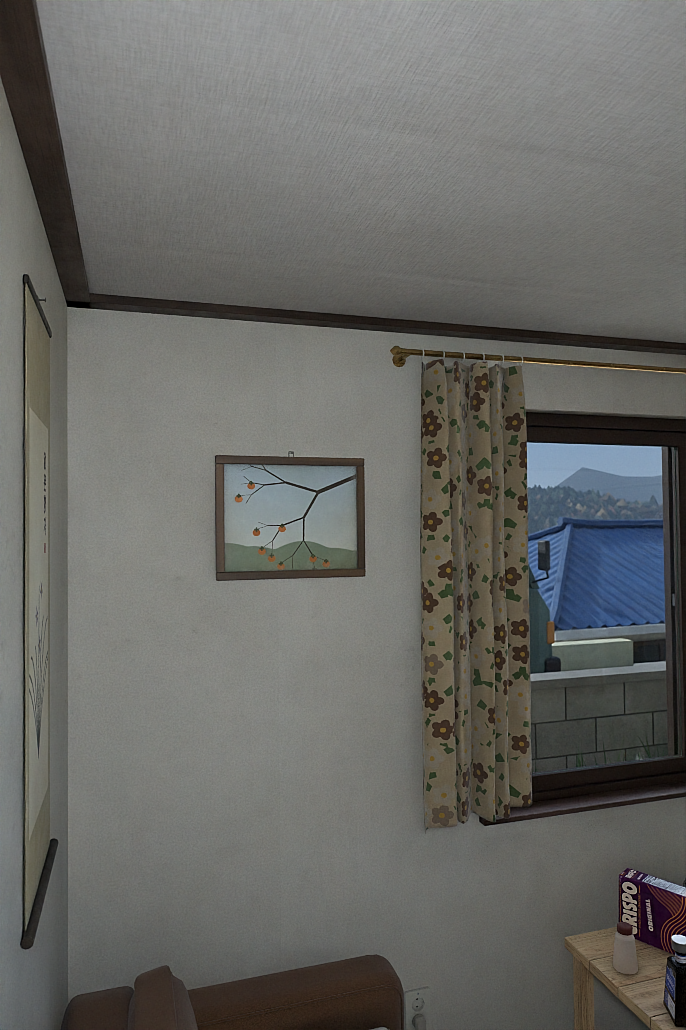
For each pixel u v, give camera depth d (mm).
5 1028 882
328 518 1916
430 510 1909
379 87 931
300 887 1875
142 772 1765
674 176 1174
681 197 1248
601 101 967
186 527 1812
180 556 1806
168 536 1798
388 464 1978
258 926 1840
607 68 898
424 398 1943
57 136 999
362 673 1940
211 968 1802
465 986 2006
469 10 796
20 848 1002
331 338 1939
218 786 1819
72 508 1733
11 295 944
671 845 2223
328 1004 1668
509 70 900
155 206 1261
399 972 1949
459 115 996
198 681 1811
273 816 1858
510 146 1077
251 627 1854
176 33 827
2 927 864
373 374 1972
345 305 1820
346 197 1235
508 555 2003
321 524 1910
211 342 1843
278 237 1399
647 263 1556
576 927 2116
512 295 1757
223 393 1848
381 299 1776
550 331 2077
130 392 1780
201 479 1826
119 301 1725
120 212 1283
